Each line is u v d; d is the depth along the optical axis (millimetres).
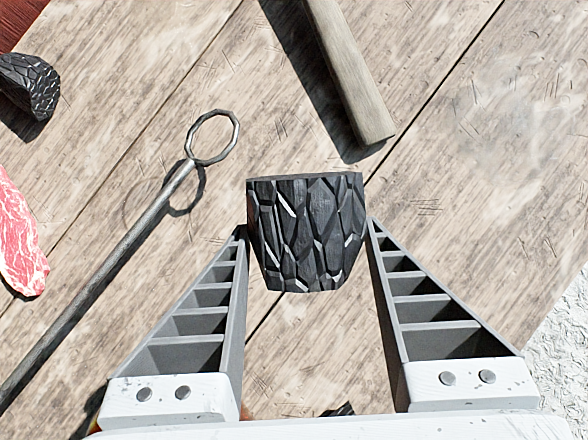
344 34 401
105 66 454
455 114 416
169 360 151
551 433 109
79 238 440
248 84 438
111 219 438
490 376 127
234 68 441
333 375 405
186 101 442
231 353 144
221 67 442
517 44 417
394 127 401
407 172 415
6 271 431
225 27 446
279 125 431
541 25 416
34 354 377
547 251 397
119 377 137
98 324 430
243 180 430
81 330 431
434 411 128
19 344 435
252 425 115
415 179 414
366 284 409
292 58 436
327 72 432
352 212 181
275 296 417
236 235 192
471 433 109
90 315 431
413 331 144
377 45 430
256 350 413
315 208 171
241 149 433
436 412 115
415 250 408
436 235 408
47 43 463
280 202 172
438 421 112
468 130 414
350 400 401
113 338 427
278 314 414
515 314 395
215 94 440
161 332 152
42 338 377
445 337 146
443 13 426
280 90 434
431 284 162
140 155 442
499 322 396
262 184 172
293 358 409
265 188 172
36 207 447
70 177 447
